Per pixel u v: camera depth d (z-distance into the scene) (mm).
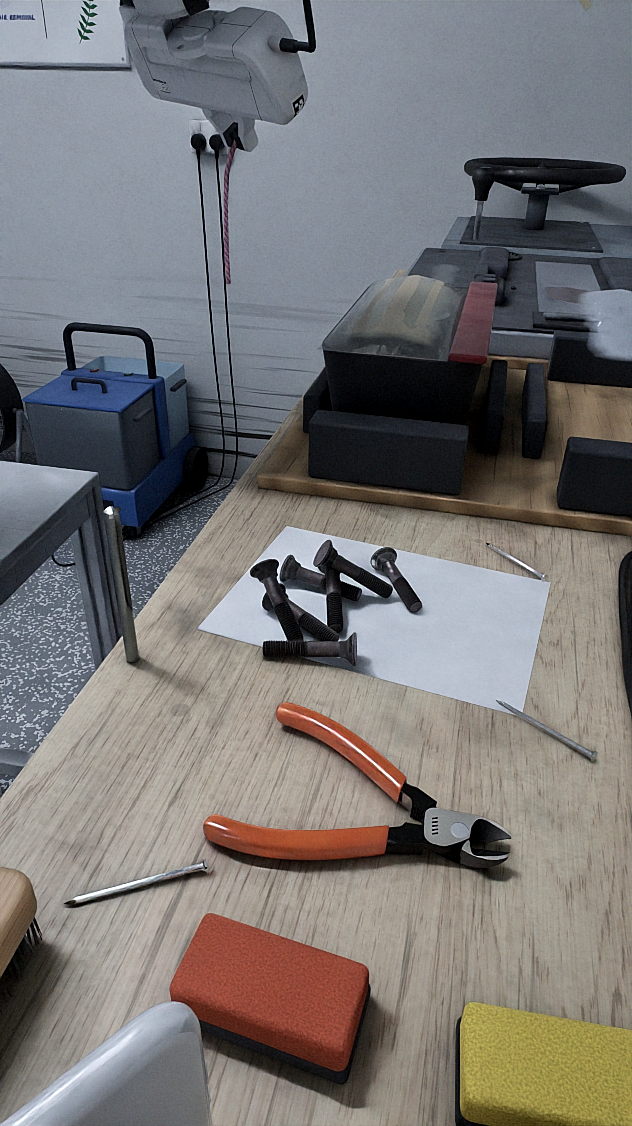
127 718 465
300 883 370
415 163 2109
